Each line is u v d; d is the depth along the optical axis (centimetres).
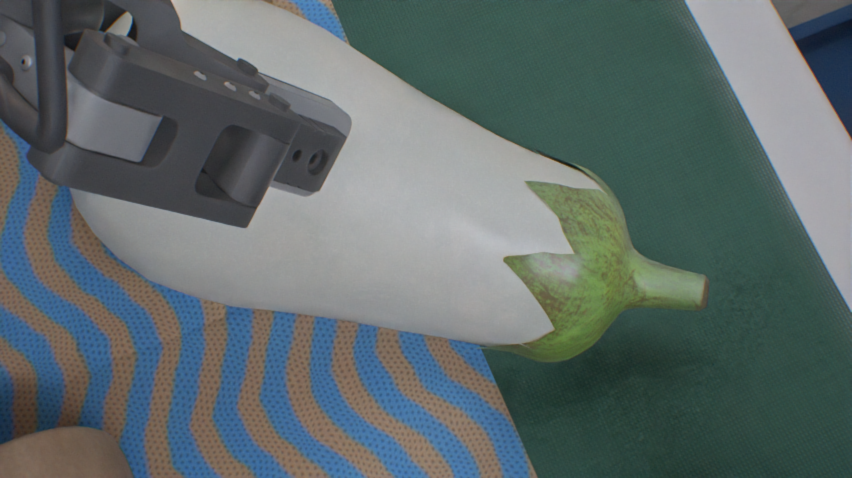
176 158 26.9
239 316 40.4
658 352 40.7
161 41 29.3
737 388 40.3
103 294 40.5
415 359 40.2
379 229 35.5
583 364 40.4
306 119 32.7
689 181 43.0
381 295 36.4
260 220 34.7
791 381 40.5
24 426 38.8
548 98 44.0
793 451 39.6
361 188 35.2
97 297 40.4
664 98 44.2
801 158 43.8
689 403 40.1
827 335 41.1
